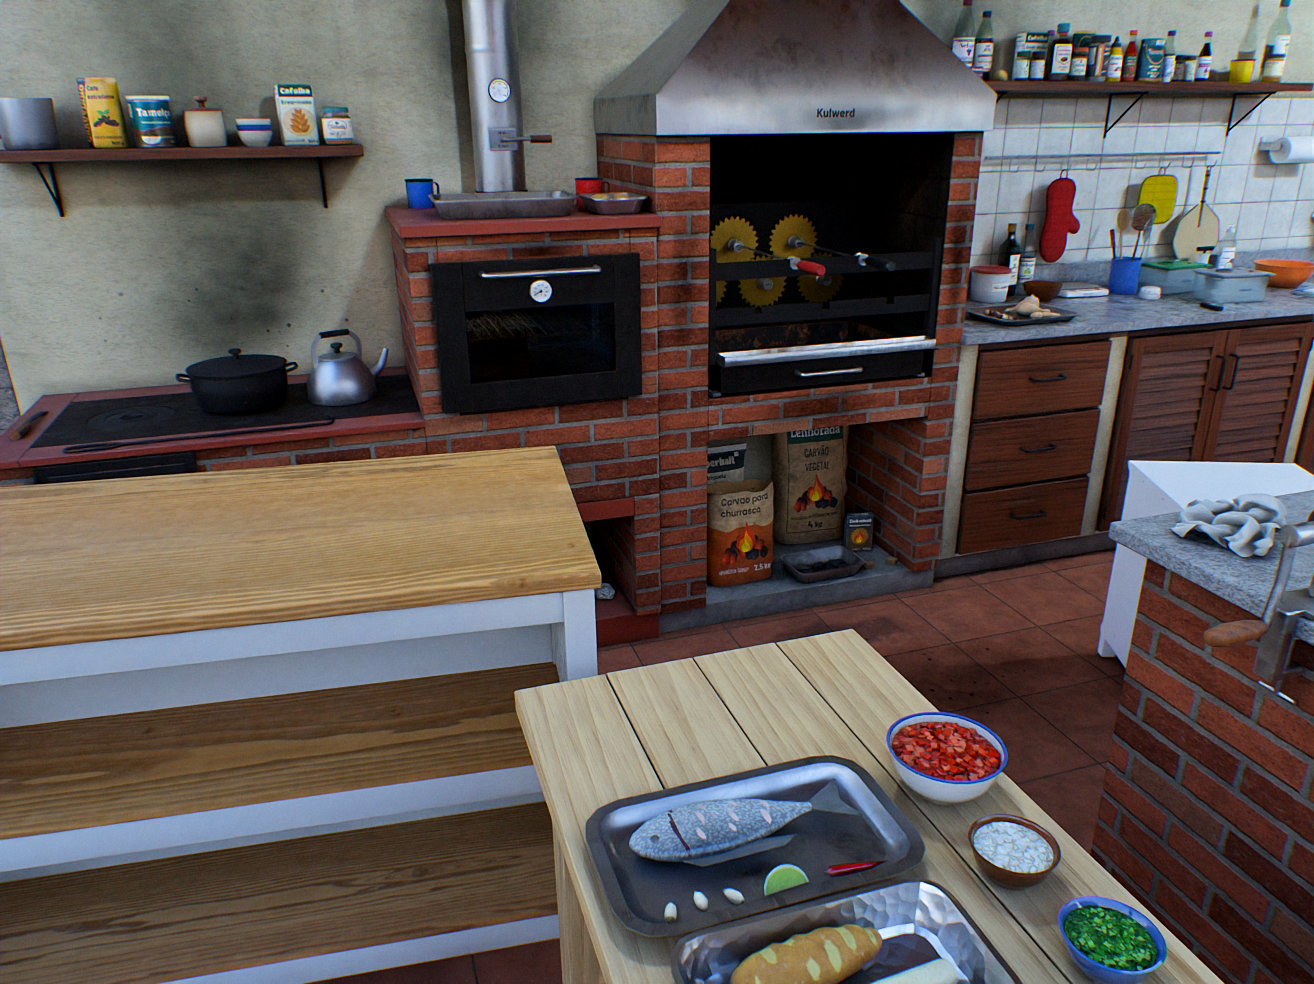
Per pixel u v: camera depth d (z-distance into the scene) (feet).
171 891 5.638
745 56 8.343
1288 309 11.146
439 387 8.337
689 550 9.792
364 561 4.888
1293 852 4.605
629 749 4.174
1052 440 10.808
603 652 9.763
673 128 8.171
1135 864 5.631
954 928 3.113
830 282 10.826
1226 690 4.860
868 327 10.809
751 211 10.436
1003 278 11.508
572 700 4.531
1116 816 5.734
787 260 9.091
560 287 8.292
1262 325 12.177
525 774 5.144
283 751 5.159
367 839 6.034
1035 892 3.383
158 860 5.877
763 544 10.545
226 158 8.485
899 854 3.524
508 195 8.949
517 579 4.681
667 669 4.776
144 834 4.779
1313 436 12.137
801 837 3.644
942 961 3.001
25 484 7.563
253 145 8.689
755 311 10.860
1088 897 3.181
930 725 4.005
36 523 5.391
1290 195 13.232
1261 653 4.398
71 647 4.362
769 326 11.081
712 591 10.434
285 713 5.492
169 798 4.807
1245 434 11.768
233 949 5.238
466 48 8.908
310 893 5.615
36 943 5.287
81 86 8.256
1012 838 3.444
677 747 4.181
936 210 9.540
